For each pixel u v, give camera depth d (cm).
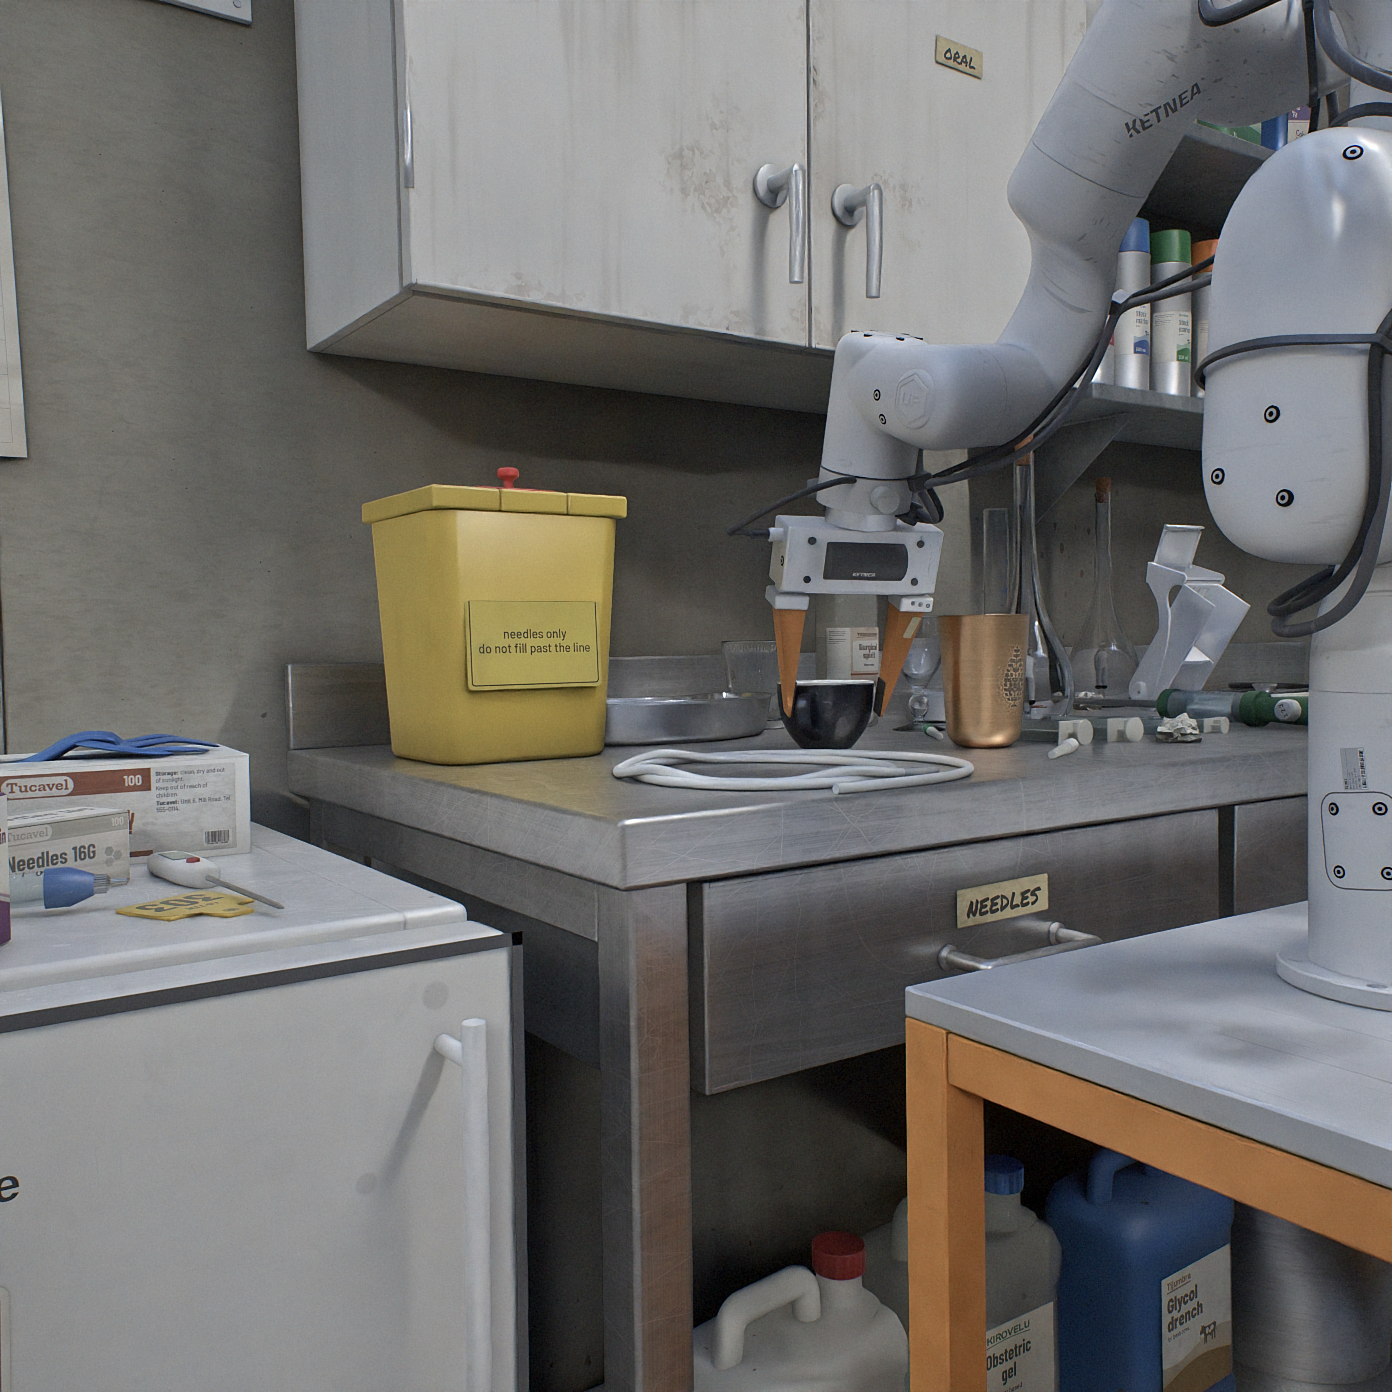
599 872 69.5
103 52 107.2
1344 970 64.9
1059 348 92.6
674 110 110.0
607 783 85.1
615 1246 72.5
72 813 77.6
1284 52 77.0
